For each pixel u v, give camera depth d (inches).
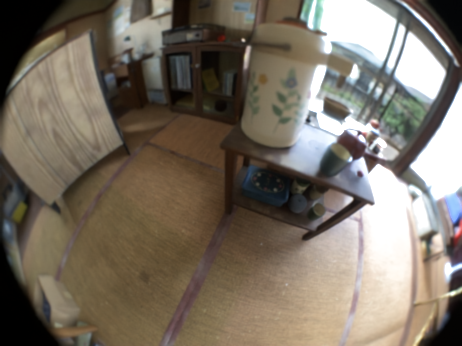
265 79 9.85
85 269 13.09
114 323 8.51
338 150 12.55
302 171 13.13
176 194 29.57
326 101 33.39
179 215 26.72
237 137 15.17
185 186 31.15
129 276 16.67
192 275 19.95
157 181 30.89
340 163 10.98
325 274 21.39
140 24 30.69
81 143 19.47
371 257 22.87
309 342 11.81
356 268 21.55
